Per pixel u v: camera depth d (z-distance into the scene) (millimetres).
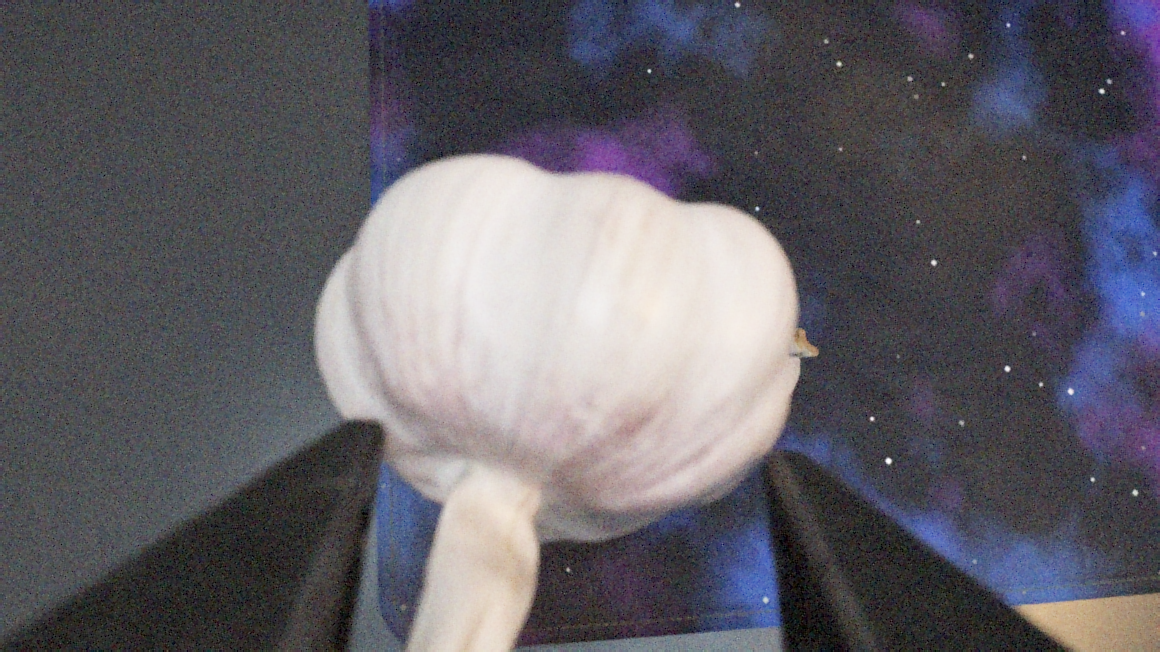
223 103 355
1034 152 361
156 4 365
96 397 325
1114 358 340
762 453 101
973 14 376
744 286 93
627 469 94
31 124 350
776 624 312
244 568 70
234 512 77
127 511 315
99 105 353
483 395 90
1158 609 319
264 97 356
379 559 313
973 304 344
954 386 335
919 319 341
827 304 342
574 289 85
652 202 92
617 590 313
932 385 335
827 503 88
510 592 92
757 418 97
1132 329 343
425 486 107
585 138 355
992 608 74
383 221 93
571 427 89
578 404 87
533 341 87
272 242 342
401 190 95
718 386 92
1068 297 346
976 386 336
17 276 335
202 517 76
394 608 309
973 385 336
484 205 90
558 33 366
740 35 369
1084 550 322
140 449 321
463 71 361
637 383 87
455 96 358
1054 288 346
